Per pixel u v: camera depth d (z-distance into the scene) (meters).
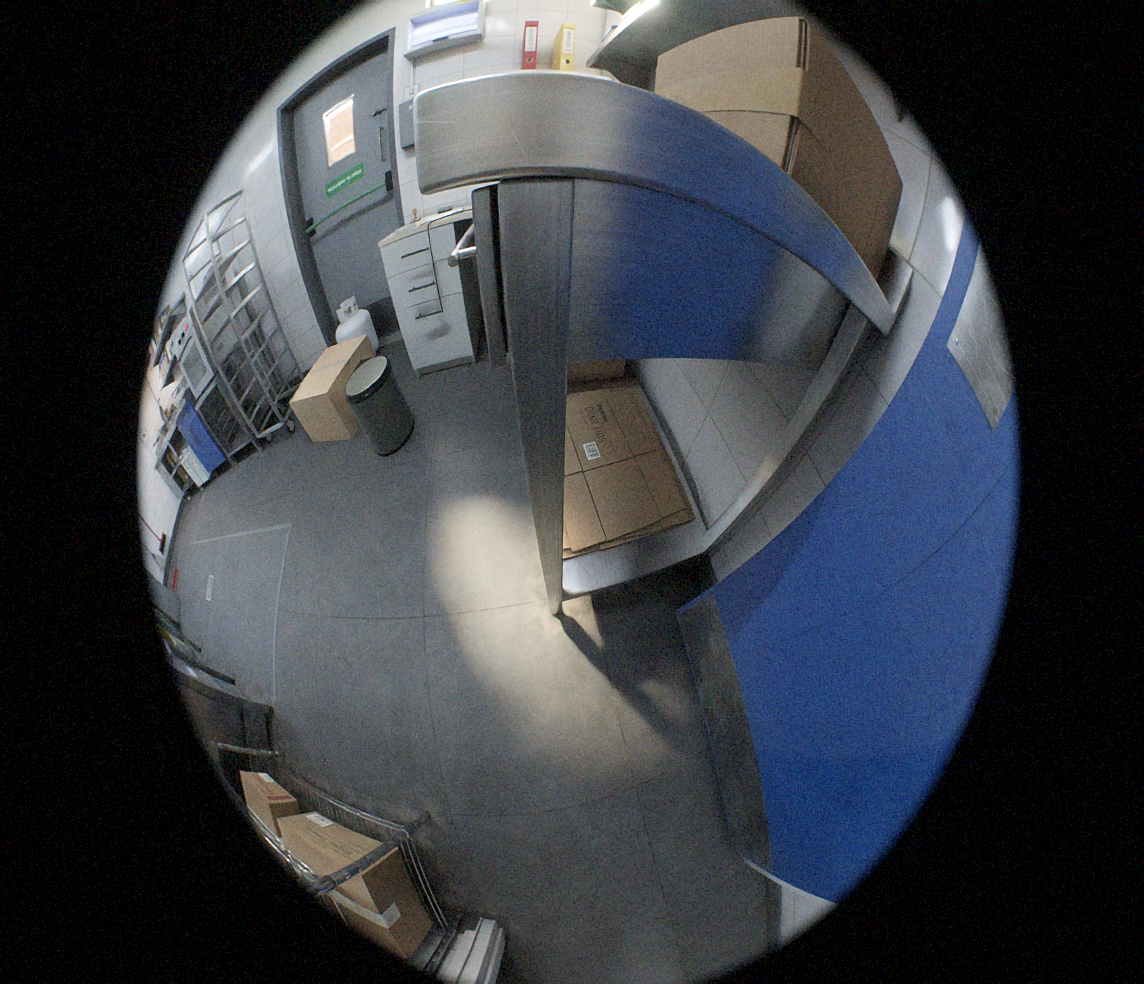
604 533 0.687
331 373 0.909
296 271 0.771
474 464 1.047
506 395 1.279
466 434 1.130
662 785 0.480
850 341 0.211
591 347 0.203
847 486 0.221
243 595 0.440
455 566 0.819
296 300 0.903
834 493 0.245
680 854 0.316
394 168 0.747
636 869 0.300
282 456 0.955
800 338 0.236
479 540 0.880
